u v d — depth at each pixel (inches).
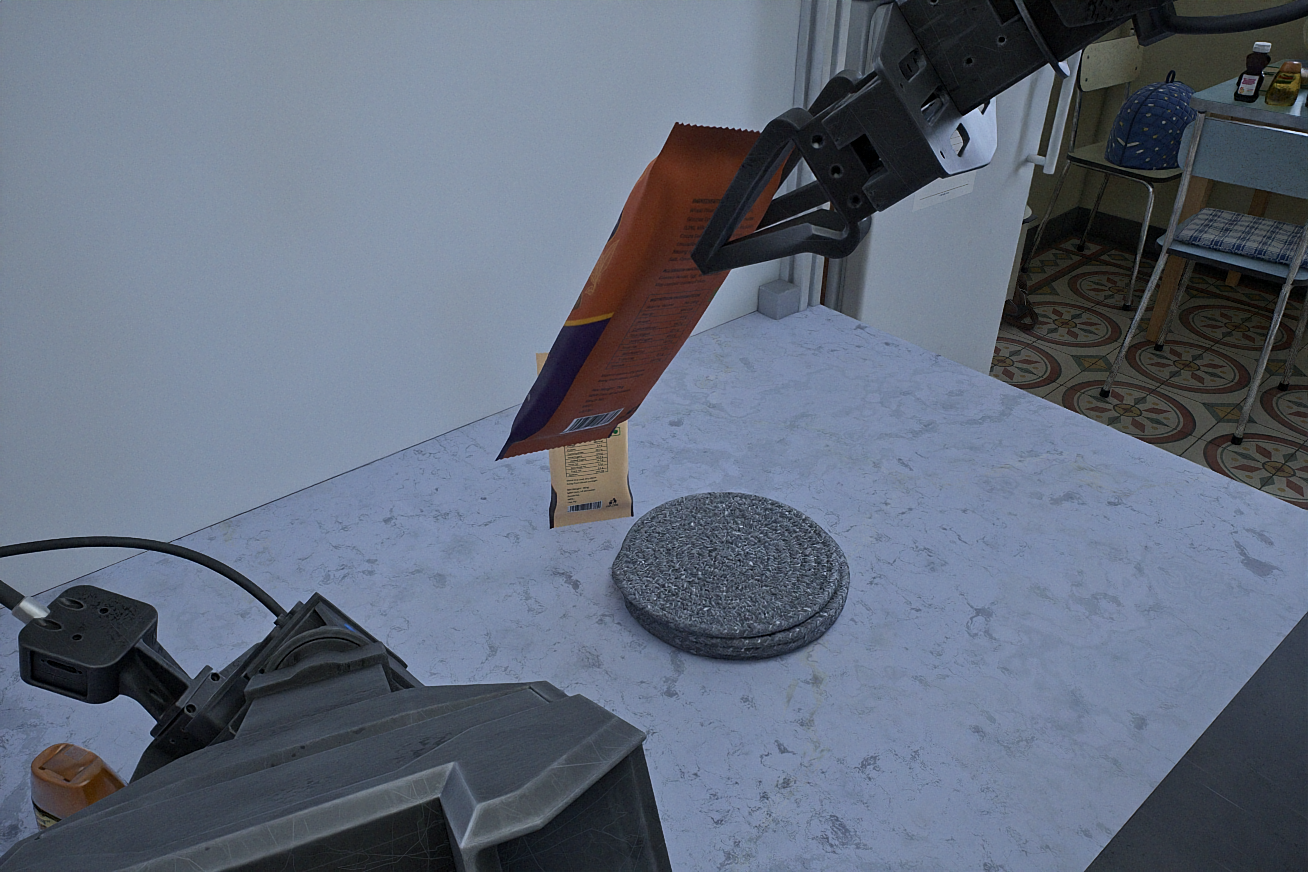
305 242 31.50
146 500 31.61
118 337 28.91
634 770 5.16
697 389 41.71
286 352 32.68
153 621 18.39
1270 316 127.95
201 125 27.97
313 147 30.37
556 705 5.82
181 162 28.03
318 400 34.25
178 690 18.33
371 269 33.47
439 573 31.44
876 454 37.42
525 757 4.81
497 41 33.00
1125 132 122.60
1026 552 32.40
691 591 28.89
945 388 41.82
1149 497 35.06
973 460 37.08
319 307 32.78
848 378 42.56
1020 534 33.22
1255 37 127.14
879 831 23.41
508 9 32.77
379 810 4.83
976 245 80.48
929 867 22.60
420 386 36.89
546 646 28.66
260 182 29.75
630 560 30.17
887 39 11.91
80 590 18.50
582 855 5.01
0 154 25.09
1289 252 96.59
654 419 39.60
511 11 32.88
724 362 43.81
